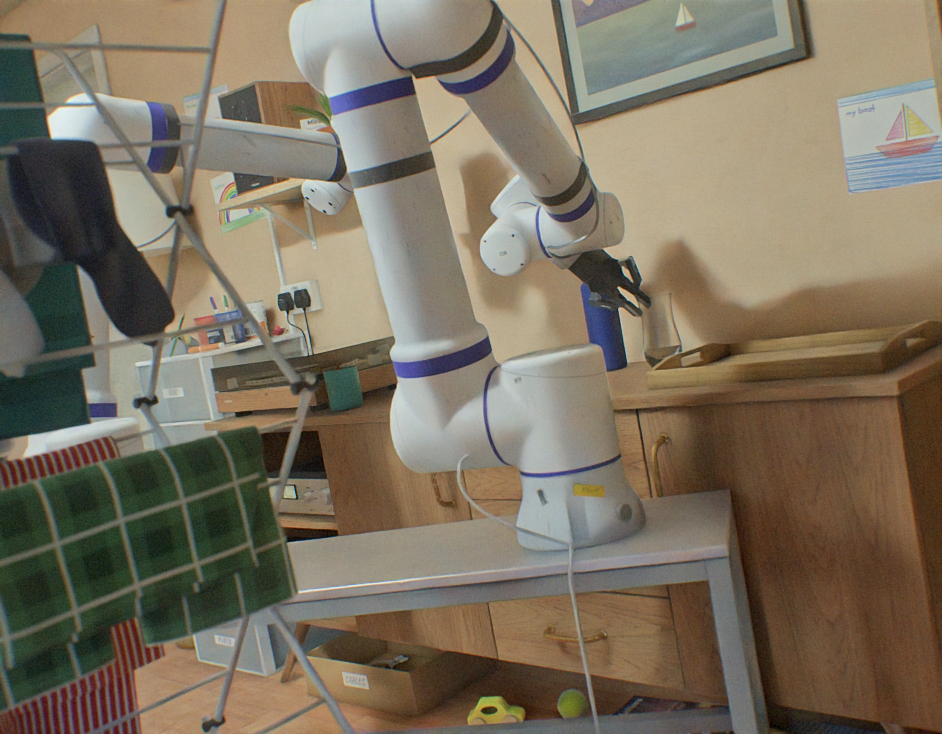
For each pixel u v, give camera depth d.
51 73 3.970
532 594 1.527
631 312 2.144
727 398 1.722
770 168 2.098
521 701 2.493
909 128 1.902
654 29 2.201
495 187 2.593
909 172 1.916
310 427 2.557
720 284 2.222
